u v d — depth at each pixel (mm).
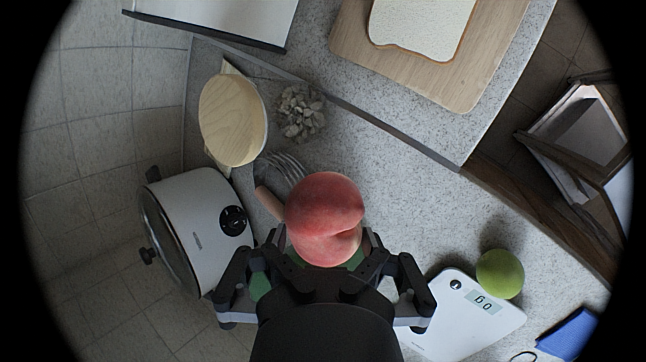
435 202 284
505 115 853
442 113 247
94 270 454
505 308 250
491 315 264
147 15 218
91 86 310
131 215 551
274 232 195
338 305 87
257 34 275
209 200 435
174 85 476
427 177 280
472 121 231
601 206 675
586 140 529
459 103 221
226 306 110
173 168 611
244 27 259
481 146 950
